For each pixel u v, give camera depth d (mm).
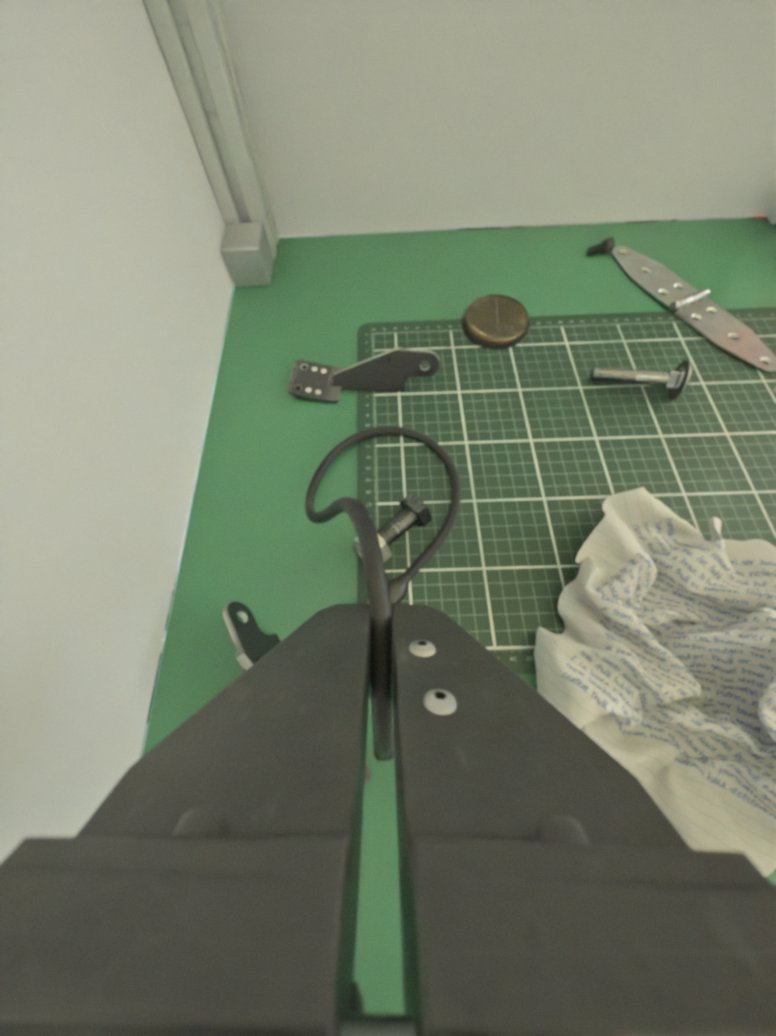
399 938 174
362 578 240
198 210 294
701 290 329
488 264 364
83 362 175
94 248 184
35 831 144
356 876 53
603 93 298
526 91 296
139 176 221
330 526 258
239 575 246
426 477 269
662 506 238
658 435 278
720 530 247
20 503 142
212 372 311
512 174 346
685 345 312
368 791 197
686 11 261
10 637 137
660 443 275
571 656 197
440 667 78
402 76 287
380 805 195
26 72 150
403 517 237
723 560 213
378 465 274
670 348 311
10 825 135
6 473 137
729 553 226
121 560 196
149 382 225
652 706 201
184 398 265
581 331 322
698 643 194
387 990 167
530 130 318
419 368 284
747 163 342
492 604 232
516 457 273
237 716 63
